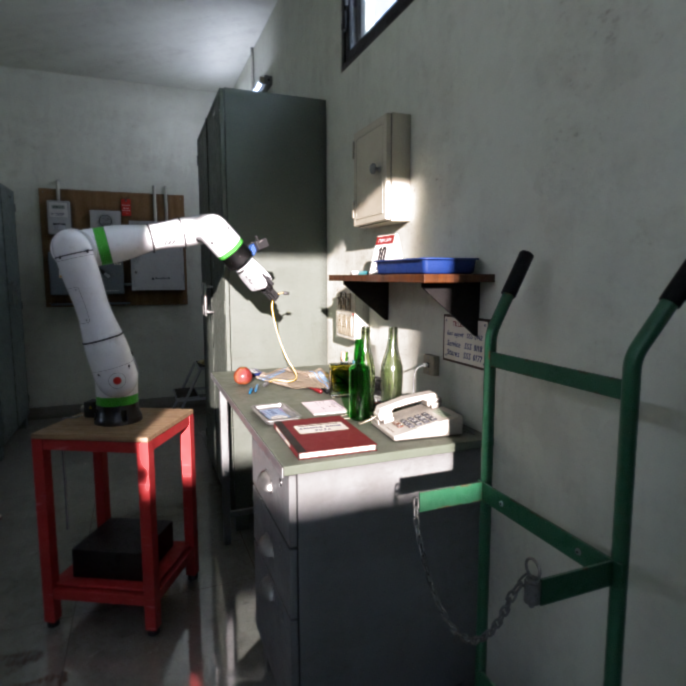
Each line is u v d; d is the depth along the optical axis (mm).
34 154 4106
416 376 1690
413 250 1672
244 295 2309
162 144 4433
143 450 1633
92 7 3107
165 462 3306
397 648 1293
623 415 764
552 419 1134
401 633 1293
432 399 1435
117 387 1584
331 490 1182
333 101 2272
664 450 892
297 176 2339
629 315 944
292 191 2338
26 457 3403
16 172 4075
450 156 1454
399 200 1664
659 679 920
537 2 1121
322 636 1213
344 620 1230
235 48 3671
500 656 1343
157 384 4626
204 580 2023
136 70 4059
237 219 2263
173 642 1681
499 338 1290
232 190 2243
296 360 2429
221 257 1770
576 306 1058
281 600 1264
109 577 1765
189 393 4113
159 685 1504
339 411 1564
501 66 1239
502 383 1287
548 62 1099
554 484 1137
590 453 1041
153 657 1615
